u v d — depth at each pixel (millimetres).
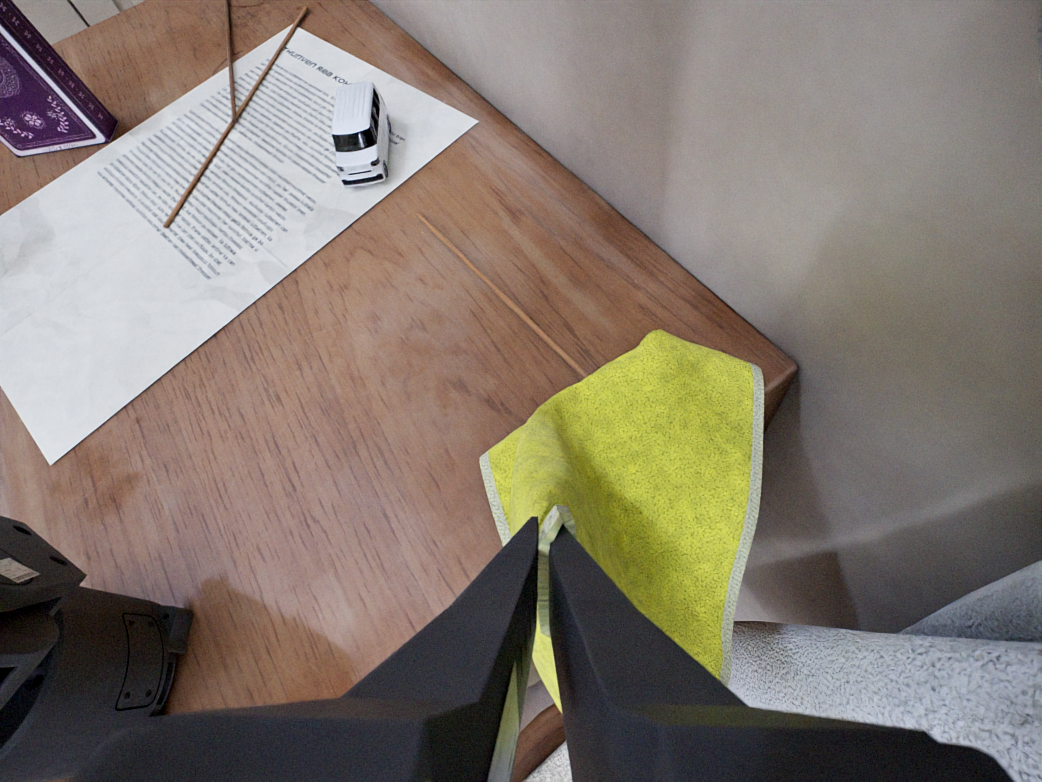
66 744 179
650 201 276
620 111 254
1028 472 182
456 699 66
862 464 254
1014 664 117
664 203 267
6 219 375
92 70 453
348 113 326
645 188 273
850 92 159
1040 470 178
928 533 243
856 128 163
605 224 303
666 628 206
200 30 460
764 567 436
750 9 170
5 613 148
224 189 359
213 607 233
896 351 199
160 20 477
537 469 156
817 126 174
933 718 140
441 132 356
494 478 231
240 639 226
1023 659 115
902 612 300
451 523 237
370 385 275
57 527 261
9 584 139
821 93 166
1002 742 117
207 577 240
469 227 316
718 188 229
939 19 131
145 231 350
